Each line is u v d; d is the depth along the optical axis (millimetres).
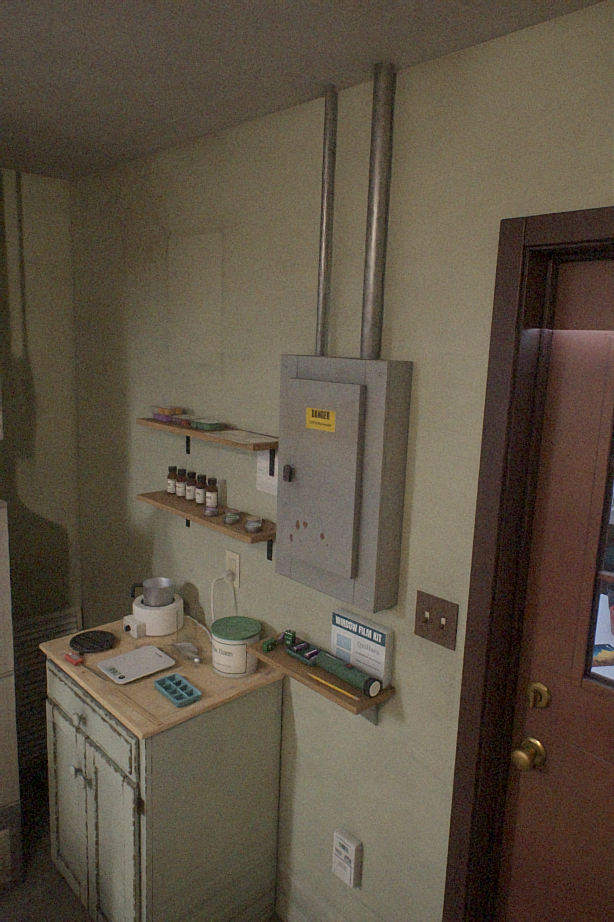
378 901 1784
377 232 1490
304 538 1679
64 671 1998
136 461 2511
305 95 1639
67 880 2090
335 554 1602
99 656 2009
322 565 1640
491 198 1340
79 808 1961
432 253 1455
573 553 1405
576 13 1187
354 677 1634
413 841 1670
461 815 1532
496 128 1318
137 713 1717
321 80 1540
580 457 1374
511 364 1328
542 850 1532
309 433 1627
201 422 2004
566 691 1449
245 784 1933
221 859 1912
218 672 1921
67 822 2068
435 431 1496
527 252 1296
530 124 1267
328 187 1601
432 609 1546
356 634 1690
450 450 1472
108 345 2581
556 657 1458
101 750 1834
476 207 1367
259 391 1937
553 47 1222
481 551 1422
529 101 1264
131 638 2134
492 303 1361
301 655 1802
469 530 1456
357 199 1595
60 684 1977
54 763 2079
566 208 1232
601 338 1319
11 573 2763
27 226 2595
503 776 1557
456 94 1375
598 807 1419
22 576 2798
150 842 1719
